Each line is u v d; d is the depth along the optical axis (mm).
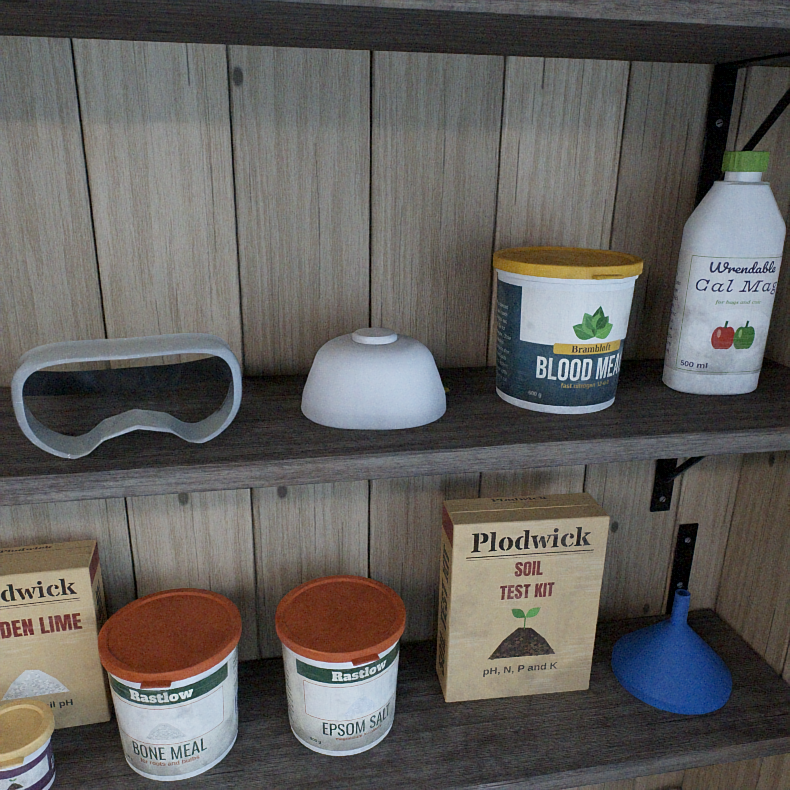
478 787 627
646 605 861
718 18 453
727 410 602
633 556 833
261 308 659
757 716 709
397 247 665
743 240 591
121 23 487
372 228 657
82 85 575
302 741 665
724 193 592
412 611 799
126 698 599
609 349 574
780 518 761
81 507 687
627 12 441
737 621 839
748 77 678
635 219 701
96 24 493
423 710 710
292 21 469
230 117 618
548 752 663
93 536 699
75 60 569
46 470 473
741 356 624
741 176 589
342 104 616
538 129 655
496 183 665
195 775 631
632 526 819
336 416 550
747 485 810
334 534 749
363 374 542
